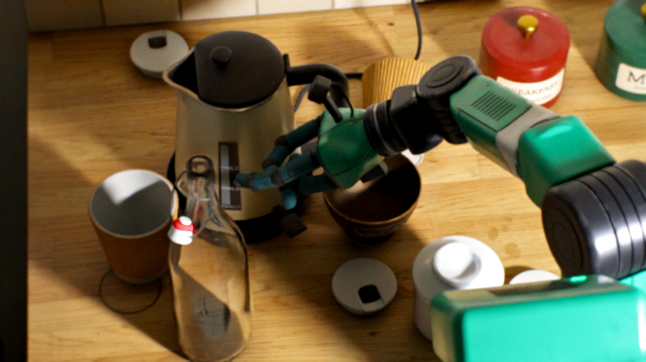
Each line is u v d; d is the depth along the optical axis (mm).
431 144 1744
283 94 1860
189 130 1880
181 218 1672
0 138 2358
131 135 2076
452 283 1808
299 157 1769
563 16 2212
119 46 2173
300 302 1917
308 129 1807
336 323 1899
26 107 2313
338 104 1910
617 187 1452
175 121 2091
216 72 1843
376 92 2016
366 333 1890
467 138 1679
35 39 2180
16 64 2243
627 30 2069
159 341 1882
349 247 1967
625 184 1454
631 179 1462
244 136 1854
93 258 1955
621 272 1459
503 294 1244
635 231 1441
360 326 1896
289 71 1852
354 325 1897
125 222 1951
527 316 1197
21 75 2261
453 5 2224
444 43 2179
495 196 2017
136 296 1921
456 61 1725
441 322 1245
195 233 1669
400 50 2171
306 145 1981
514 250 1966
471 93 1671
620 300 1204
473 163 2050
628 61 2064
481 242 1864
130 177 1904
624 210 1441
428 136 1739
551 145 1518
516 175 1569
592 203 1440
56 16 2166
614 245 1437
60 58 2158
